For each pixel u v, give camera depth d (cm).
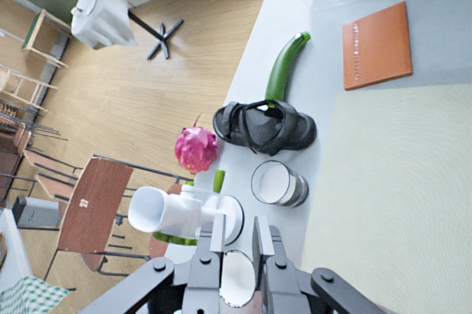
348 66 51.9
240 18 202.8
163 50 262.3
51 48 556.3
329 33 58.3
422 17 46.8
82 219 107.5
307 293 10.4
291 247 50.2
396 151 40.4
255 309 51.3
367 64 49.5
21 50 494.3
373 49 49.6
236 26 203.2
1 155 509.4
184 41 248.3
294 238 50.3
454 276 32.6
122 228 226.1
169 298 10.4
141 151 242.0
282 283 10.1
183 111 216.7
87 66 429.3
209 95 200.5
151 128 242.1
